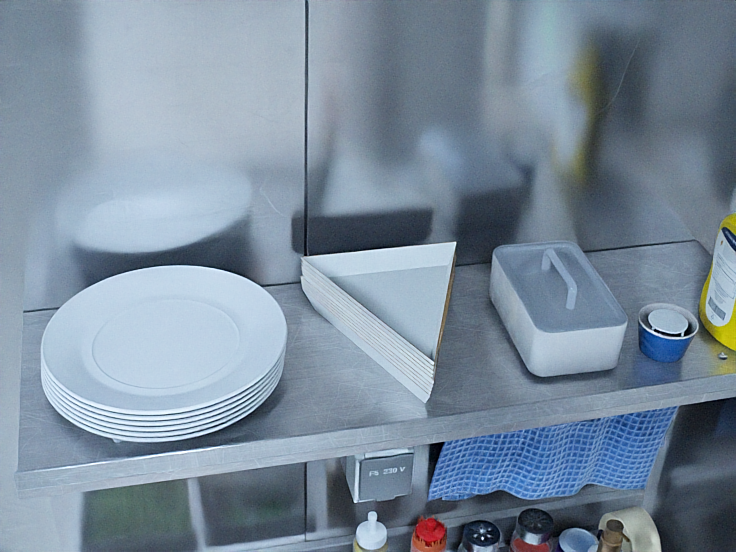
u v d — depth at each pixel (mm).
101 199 1171
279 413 1093
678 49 1244
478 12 1156
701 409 1527
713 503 1517
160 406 1017
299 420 1085
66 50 1068
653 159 1324
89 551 1462
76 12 1049
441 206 1286
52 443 1041
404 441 1070
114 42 1076
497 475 1458
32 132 1108
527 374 1161
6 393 1282
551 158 1286
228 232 1234
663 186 1352
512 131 1252
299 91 1158
